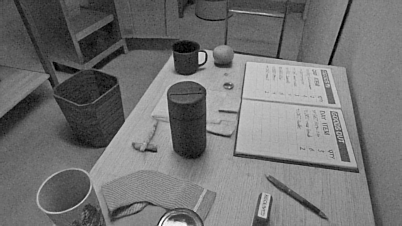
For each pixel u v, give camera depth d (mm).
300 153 631
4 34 2801
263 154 630
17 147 1670
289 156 625
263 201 476
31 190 1447
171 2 2180
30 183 1479
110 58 2437
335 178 594
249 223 521
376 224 551
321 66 922
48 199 449
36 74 1863
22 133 1758
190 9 3250
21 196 1421
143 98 803
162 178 591
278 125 700
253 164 623
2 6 3364
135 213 535
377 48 711
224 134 684
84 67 2089
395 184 506
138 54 2486
